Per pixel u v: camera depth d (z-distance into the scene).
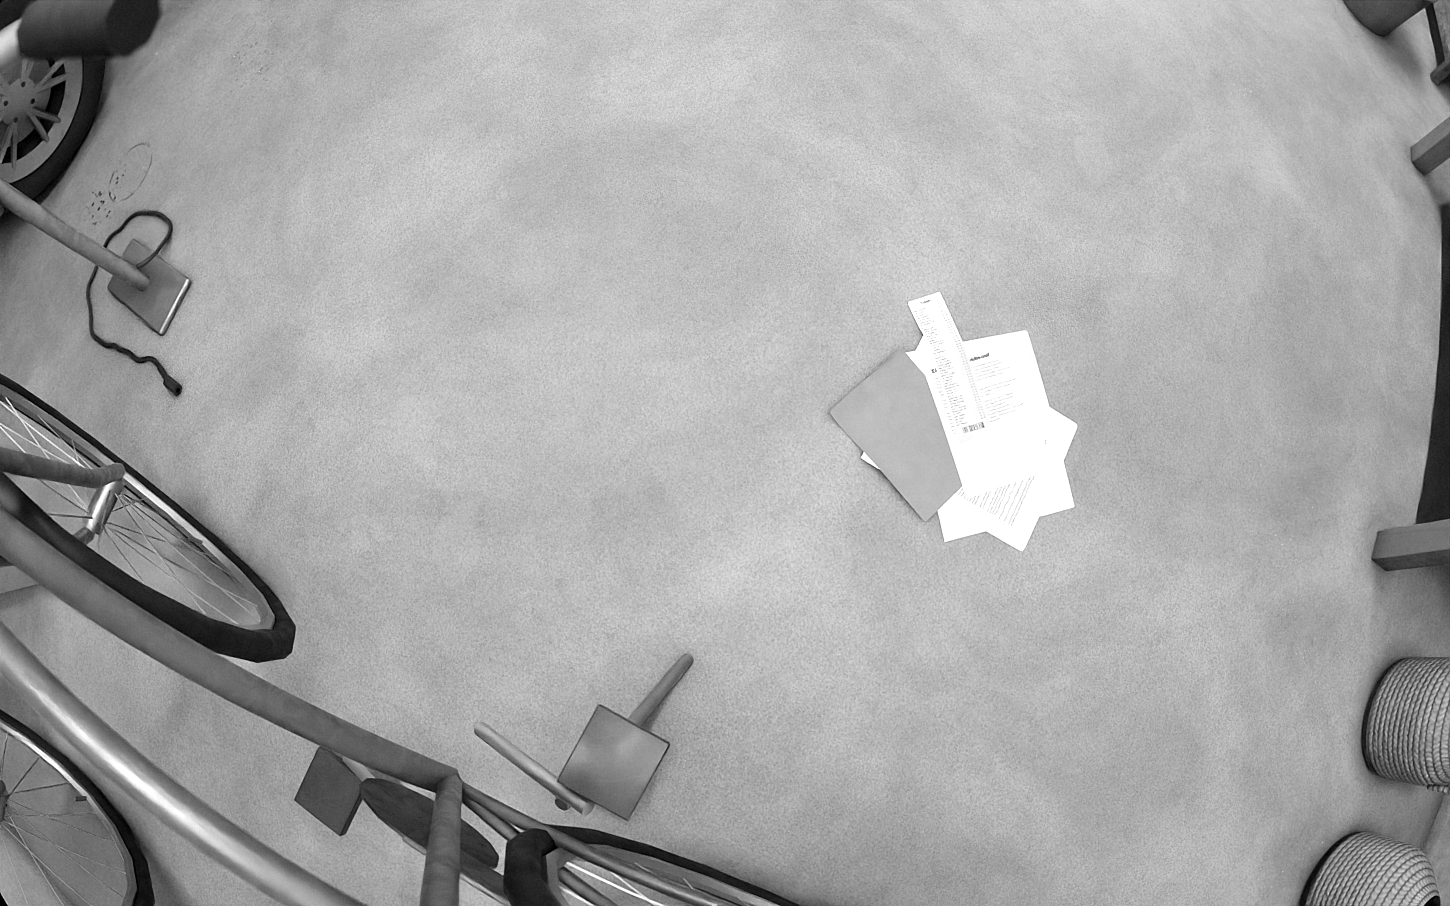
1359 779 0.995
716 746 1.033
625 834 1.008
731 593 1.072
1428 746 0.812
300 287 1.157
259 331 1.143
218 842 0.308
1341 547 1.077
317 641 1.053
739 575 1.076
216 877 0.968
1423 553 0.919
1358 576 1.067
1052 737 1.031
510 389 1.123
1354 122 1.250
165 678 1.033
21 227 1.208
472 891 0.986
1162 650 1.052
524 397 1.121
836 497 1.096
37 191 1.151
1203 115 1.229
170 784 0.310
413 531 1.085
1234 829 0.992
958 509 1.091
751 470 1.102
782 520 1.090
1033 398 1.121
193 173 1.208
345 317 1.146
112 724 1.011
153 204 1.199
